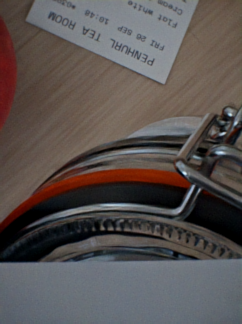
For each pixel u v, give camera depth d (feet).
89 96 0.919
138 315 0.211
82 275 0.256
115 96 0.926
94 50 0.925
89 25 0.927
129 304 0.220
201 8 0.960
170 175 0.426
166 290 0.233
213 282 0.240
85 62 0.922
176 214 0.409
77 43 0.921
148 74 0.935
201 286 0.236
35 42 0.912
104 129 0.919
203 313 0.210
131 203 0.418
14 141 0.896
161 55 0.941
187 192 0.405
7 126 0.896
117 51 0.930
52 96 0.910
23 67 0.906
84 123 0.915
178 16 0.951
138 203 0.417
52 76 0.912
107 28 0.931
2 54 0.725
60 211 0.434
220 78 0.955
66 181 0.449
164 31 0.945
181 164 0.395
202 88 0.949
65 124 0.910
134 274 0.254
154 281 0.244
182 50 0.949
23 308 0.221
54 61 0.915
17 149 0.895
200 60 0.952
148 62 0.936
